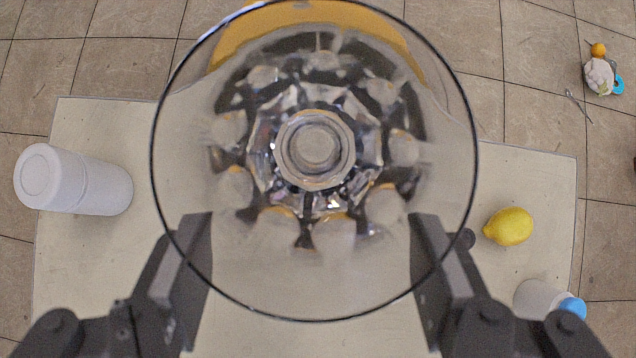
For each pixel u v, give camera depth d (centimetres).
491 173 50.3
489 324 7.4
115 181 42.2
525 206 50.1
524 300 46.0
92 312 45.6
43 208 30.9
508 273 49.0
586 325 7.1
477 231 49.4
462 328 7.4
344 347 47.0
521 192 50.3
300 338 46.8
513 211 45.7
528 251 49.5
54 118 48.0
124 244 46.9
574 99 131.4
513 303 48.3
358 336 47.2
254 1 81.7
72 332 6.8
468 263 9.9
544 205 50.3
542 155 51.0
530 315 44.5
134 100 48.8
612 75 122.7
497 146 50.8
